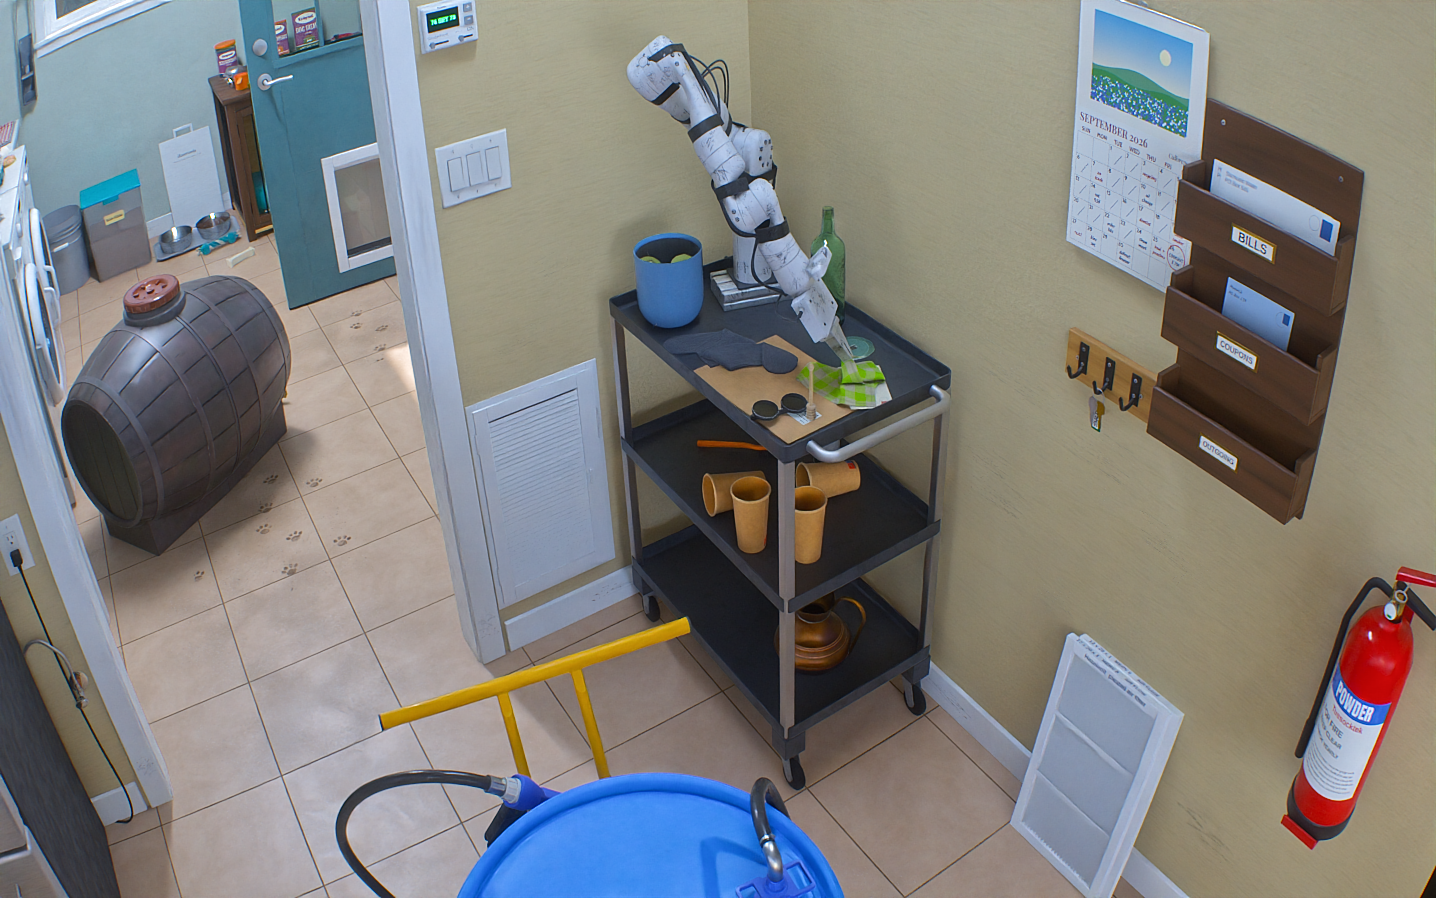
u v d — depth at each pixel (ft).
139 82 17.531
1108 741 7.183
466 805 8.536
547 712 9.342
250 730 9.180
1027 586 7.817
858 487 8.661
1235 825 6.422
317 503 11.902
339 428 13.113
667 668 9.713
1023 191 6.773
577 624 10.218
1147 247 5.961
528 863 4.491
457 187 7.997
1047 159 6.507
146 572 10.990
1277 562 5.712
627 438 9.307
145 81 17.595
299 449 12.788
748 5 8.765
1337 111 4.567
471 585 9.421
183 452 10.855
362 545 11.278
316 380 14.078
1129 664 7.055
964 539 8.333
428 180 7.833
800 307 7.315
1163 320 5.753
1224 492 5.969
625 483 9.555
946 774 8.555
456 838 8.267
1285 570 5.668
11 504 6.832
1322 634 5.492
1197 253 5.652
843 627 8.800
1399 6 3.917
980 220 7.202
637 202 8.945
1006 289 7.177
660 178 8.976
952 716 9.031
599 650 5.564
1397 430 4.732
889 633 9.083
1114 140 5.940
